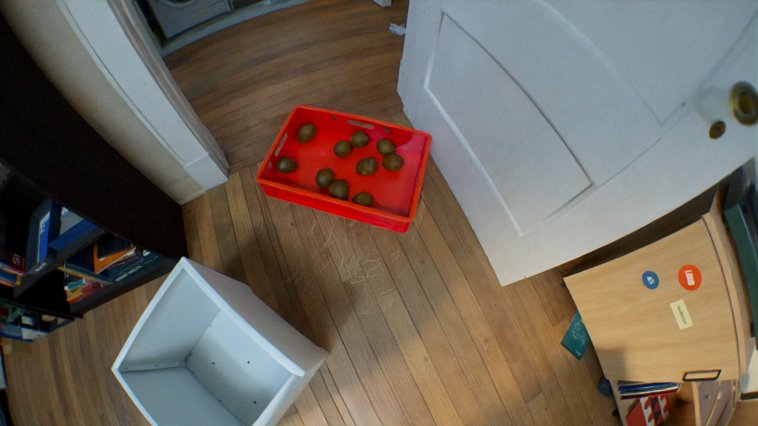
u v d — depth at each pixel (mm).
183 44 1540
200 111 1252
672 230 419
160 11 1342
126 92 525
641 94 283
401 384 825
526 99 554
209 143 938
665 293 449
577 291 807
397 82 1340
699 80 168
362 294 939
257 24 1593
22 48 173
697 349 331
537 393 801
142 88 551
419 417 780
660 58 219
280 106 1257
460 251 1008
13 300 394
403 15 1644
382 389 817
